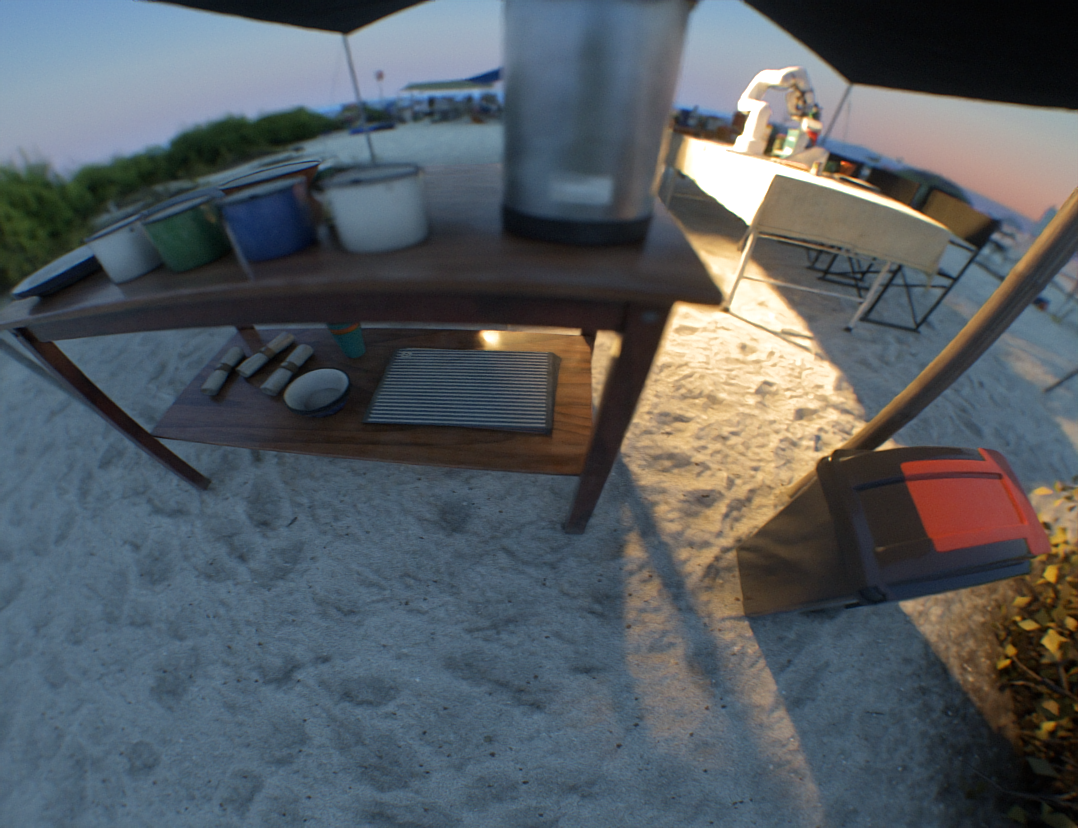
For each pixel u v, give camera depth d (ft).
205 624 2.101
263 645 2.081
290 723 1.726
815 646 2.195
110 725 1.345
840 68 7.388
